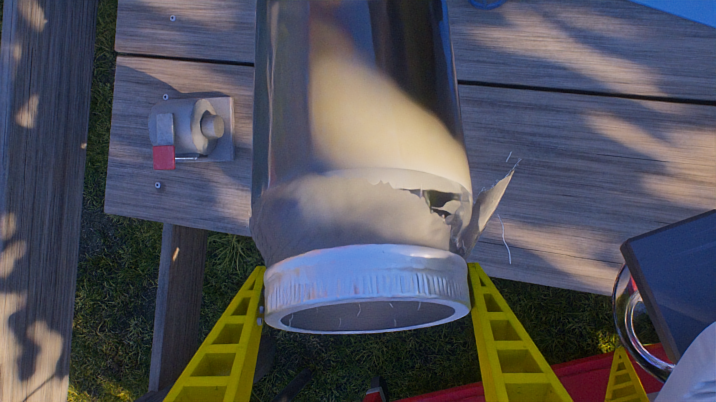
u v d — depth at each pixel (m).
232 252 1.475
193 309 1.216
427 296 0.169
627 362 0.285
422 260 0.173
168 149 0.549
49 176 0.783
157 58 0.636
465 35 0.548
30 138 0.744
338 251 0.170
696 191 0.505
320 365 1.485
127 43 0.642
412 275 0.170
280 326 0.203
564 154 0.531
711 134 0.500
